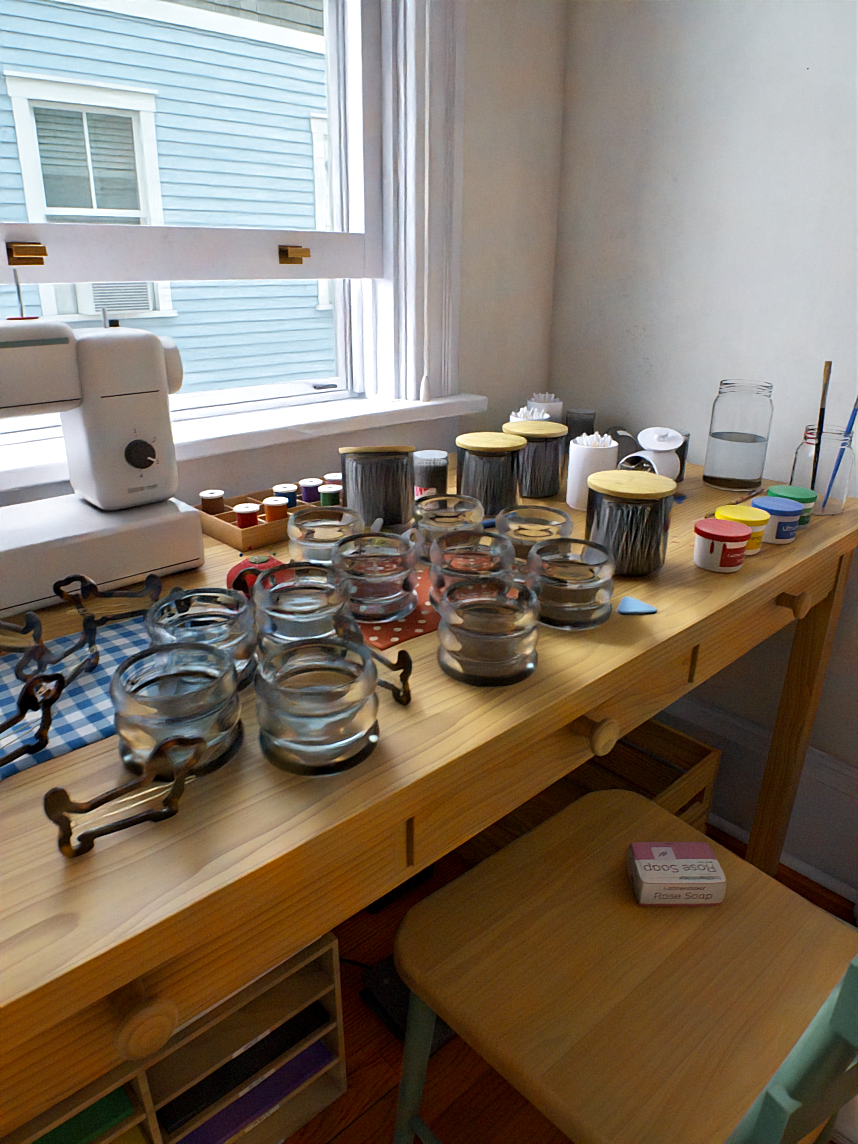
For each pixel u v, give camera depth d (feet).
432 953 2.366
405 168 4.015
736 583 2.775
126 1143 2.637
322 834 1.534
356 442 4.247
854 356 3.785
